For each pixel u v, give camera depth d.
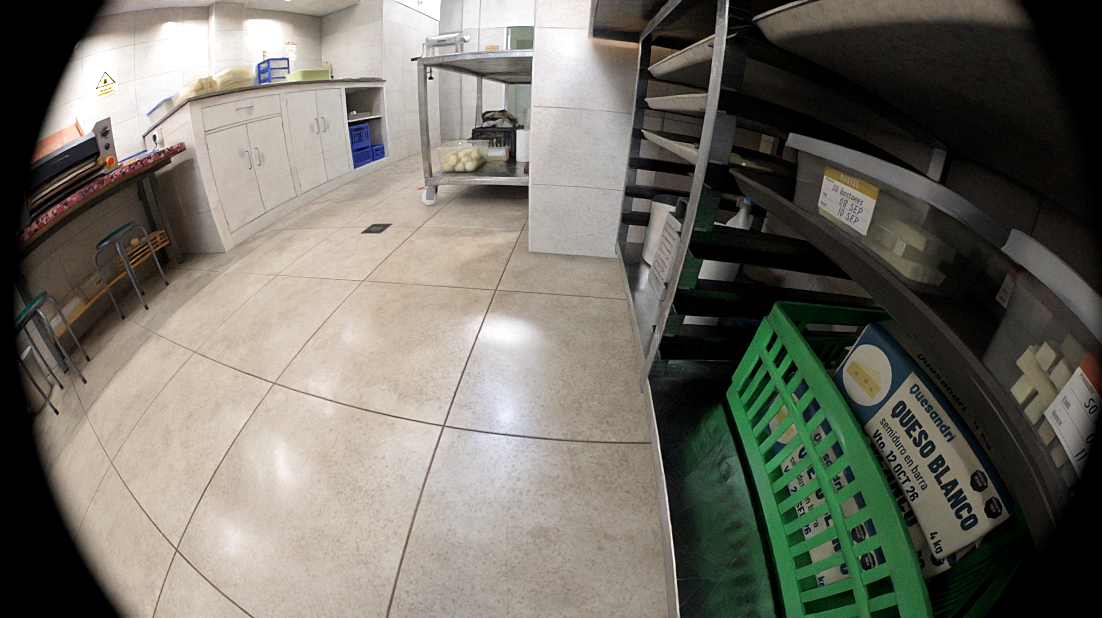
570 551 0.402
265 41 1.436
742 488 0.339
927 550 0.121
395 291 0.978
